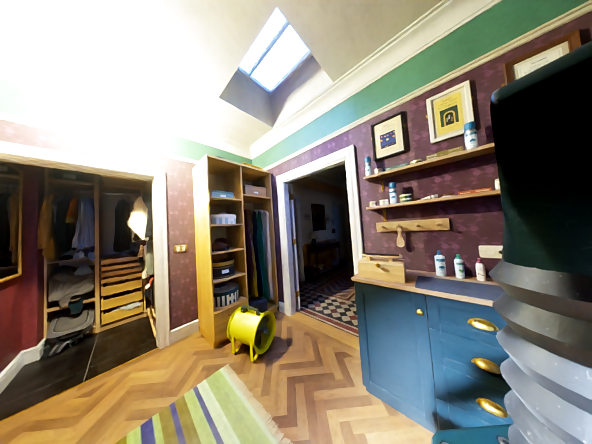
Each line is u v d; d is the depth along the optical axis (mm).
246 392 1261
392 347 1053
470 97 1074
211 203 2204
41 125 1365
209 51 1292
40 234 1836
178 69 1416
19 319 1687
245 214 2313
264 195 2519
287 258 2360
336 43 1295
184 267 2060
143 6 1017
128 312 2441
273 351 1668
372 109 1523
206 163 1840
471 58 1085
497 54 1001
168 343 1862
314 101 1851
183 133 2152
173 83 1543
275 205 2532
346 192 6164
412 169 1263
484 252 1051
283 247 2384
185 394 1274
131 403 1236
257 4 1041
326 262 4139
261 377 1382
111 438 1026
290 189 2553
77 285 2112
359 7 1088
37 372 1597
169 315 1910
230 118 2069
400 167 1251
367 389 1208
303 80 1916
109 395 1311
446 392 871
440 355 886
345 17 1136
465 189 1112
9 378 1498
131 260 2508
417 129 1290
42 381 1488
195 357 1656
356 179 1613
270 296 2470
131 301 2473
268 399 1200
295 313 2374
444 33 1164
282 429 1015
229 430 1024
